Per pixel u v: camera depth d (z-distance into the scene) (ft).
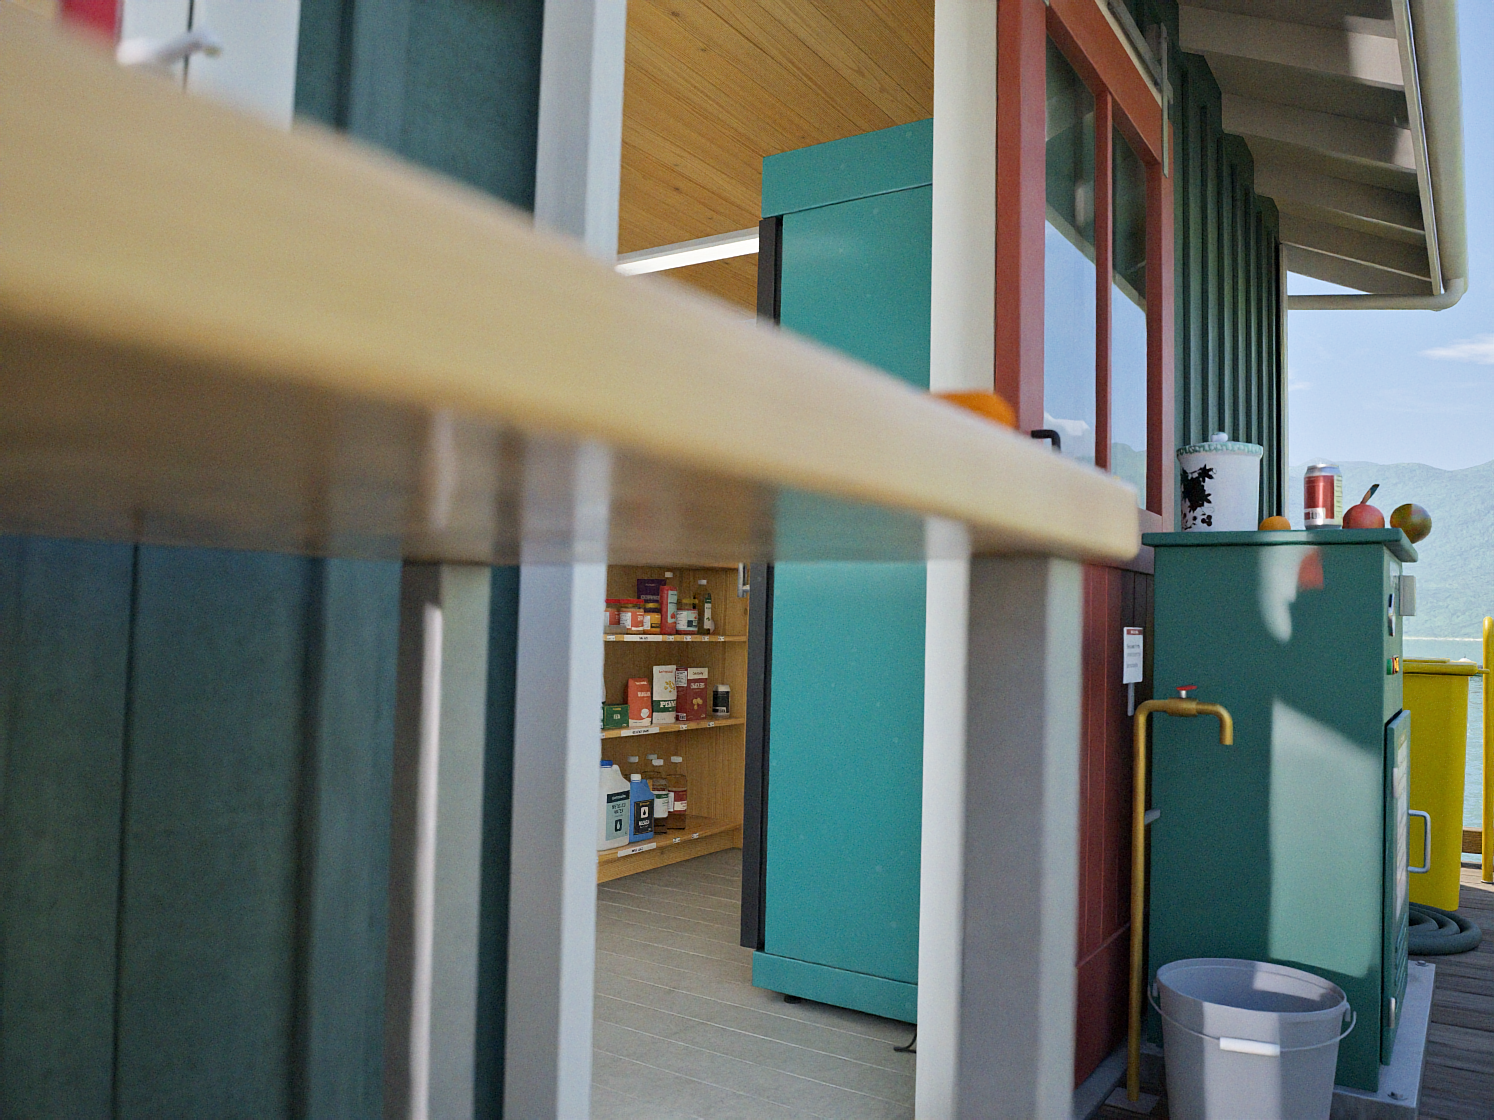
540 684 3.046
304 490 0.980
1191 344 10.290
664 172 13.241
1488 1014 8.207
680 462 0.749
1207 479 7.220
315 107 2.640
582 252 0.648
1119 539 1.580
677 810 13.202
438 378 0.557
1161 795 7.053
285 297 0.484
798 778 8.232
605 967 9.020
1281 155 12.898
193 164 0.448
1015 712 1.561
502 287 0.592
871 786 7.907
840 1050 7.375
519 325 0.603
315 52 2.639
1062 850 1.569
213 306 0.456
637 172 13.259
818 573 8.241
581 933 3.011
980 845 1.577
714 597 14.396
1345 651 6.530
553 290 0.625
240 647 2.477
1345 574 6.554
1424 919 10.433
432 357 0.552
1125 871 7.704
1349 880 6.444
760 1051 7.327
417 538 1.579
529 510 1.115
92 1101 2.186
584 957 3.020
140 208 0.430
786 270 8.546
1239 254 12.454
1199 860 6.905
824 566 8.217
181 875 2.354
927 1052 6.069
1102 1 7.773
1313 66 9.450
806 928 8.122
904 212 8.026
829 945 8.012
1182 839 6.968
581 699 3.021
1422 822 11.473
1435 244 13.070
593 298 0.653
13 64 0.390
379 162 0.530
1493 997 8.605
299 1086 2.550
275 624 2.550
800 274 8.476
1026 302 6.002
